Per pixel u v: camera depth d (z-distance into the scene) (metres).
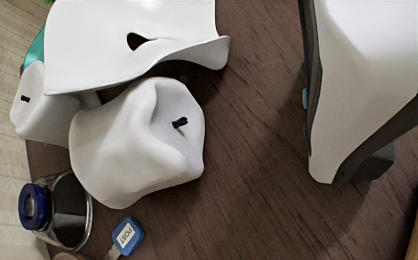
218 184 0.199
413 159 0.139
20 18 0.520
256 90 0.202
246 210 0.185
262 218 0.178
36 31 0.551
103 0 0.224
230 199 0.192
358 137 0.063
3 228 0.250
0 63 0.396
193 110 0.203
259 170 0.187
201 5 0.240
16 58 0.442
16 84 0.408
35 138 0.234
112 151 0.160
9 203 0.278
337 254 0.149
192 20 0.236
